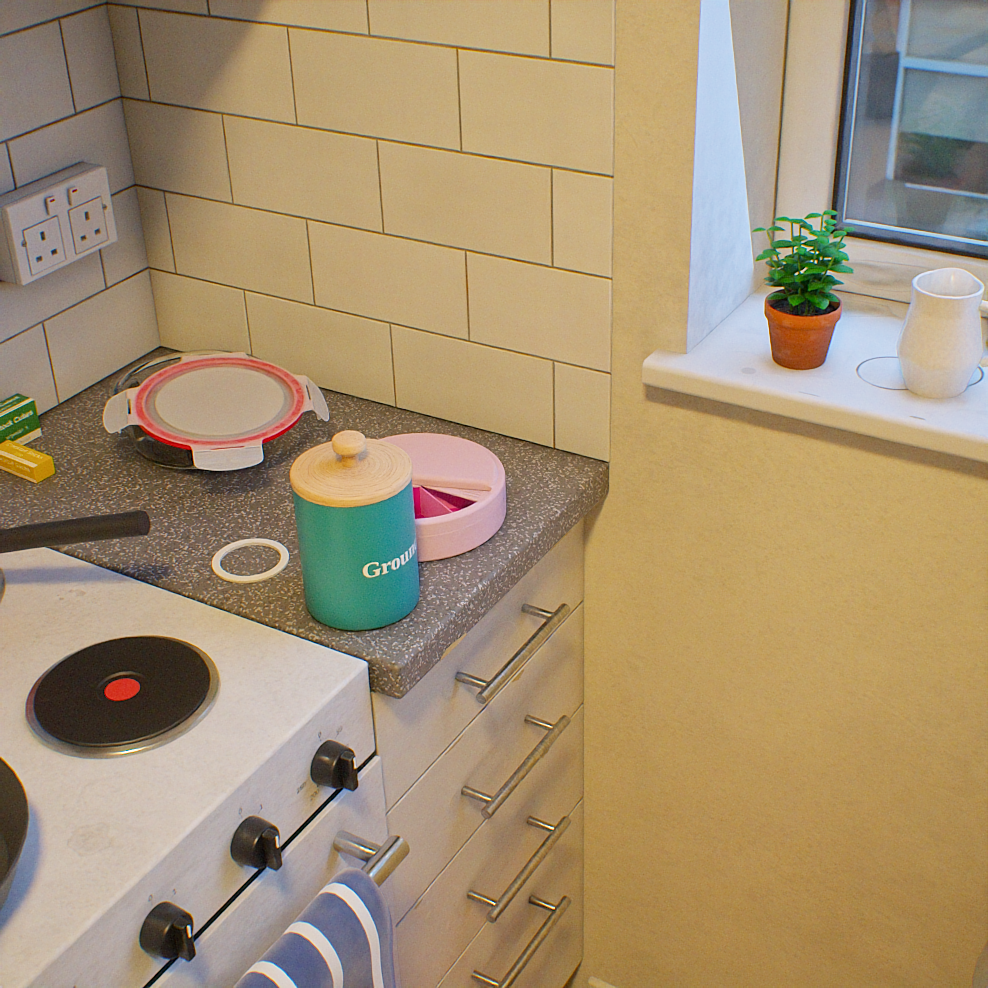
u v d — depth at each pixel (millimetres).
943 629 1454
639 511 1581
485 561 1415
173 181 1702
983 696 1466
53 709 1230
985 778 1509
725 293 1512
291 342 1724
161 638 1309
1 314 1610
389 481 1272
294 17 1510
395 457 1306
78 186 1617
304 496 1268
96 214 1650
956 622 1443
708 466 1508
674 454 1523
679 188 1381
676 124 1353
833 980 1755
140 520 1275
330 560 1289
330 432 1642
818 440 1428
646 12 1318
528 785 1669
